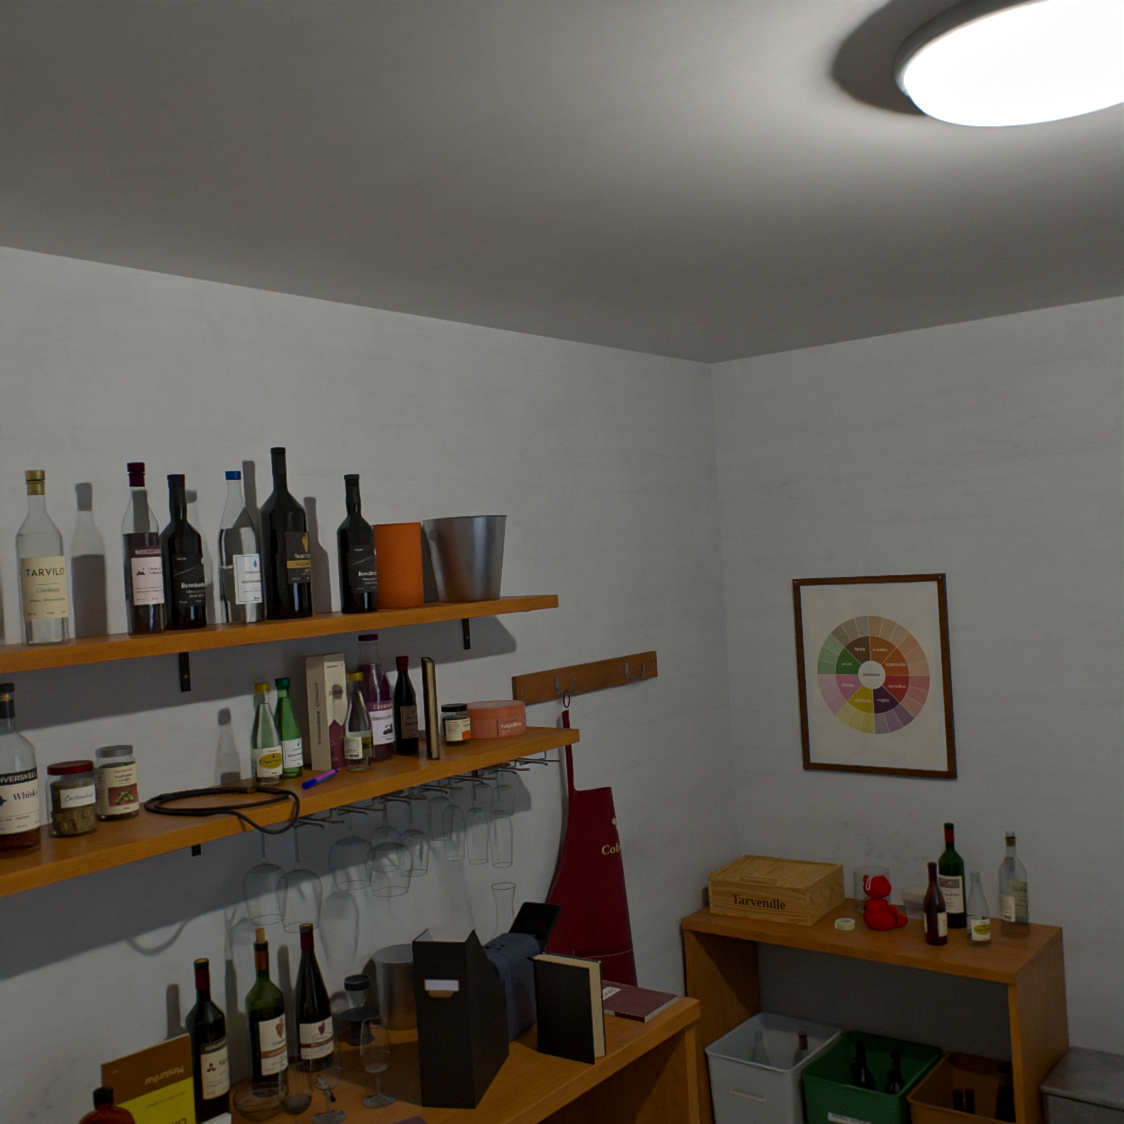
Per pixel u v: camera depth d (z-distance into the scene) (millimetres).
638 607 3736
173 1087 2156
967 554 3631
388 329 2940
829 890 3772
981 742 3631
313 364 2749
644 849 3707
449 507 3084
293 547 2489
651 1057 2839
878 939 3496
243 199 1993
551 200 2103
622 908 3339
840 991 3932
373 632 2860
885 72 1612
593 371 3601
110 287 2354
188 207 2019
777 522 4010
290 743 2513
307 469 2722
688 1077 2782
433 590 3025
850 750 3876
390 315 2948
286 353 2689
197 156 1775
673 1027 2706
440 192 2019
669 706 3850
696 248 2508
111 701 2318
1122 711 3387
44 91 1508
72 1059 2228
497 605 2814
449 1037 2319
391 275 2583
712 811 4028
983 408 3583
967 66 1456
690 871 3906
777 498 4006
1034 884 3555
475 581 2858
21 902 2164
